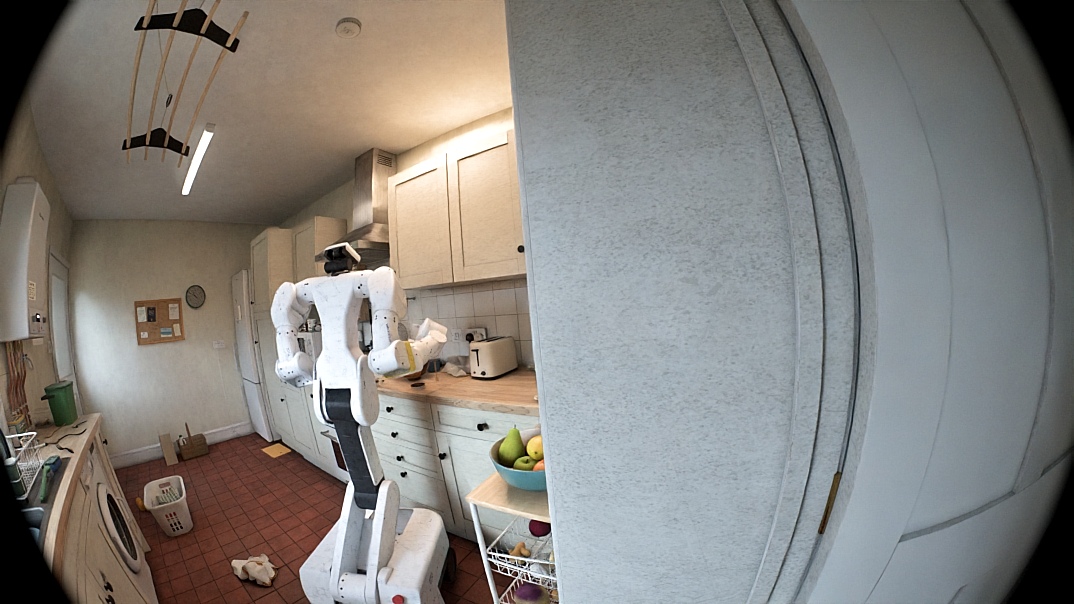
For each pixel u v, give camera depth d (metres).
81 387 0.915
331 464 2.002
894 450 0.184
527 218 0.402
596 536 0.380
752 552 0.288
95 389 1.086
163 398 1.865
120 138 0.694
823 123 0.238
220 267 2.653
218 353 2.574
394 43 1.105
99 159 0.664
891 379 0.192
